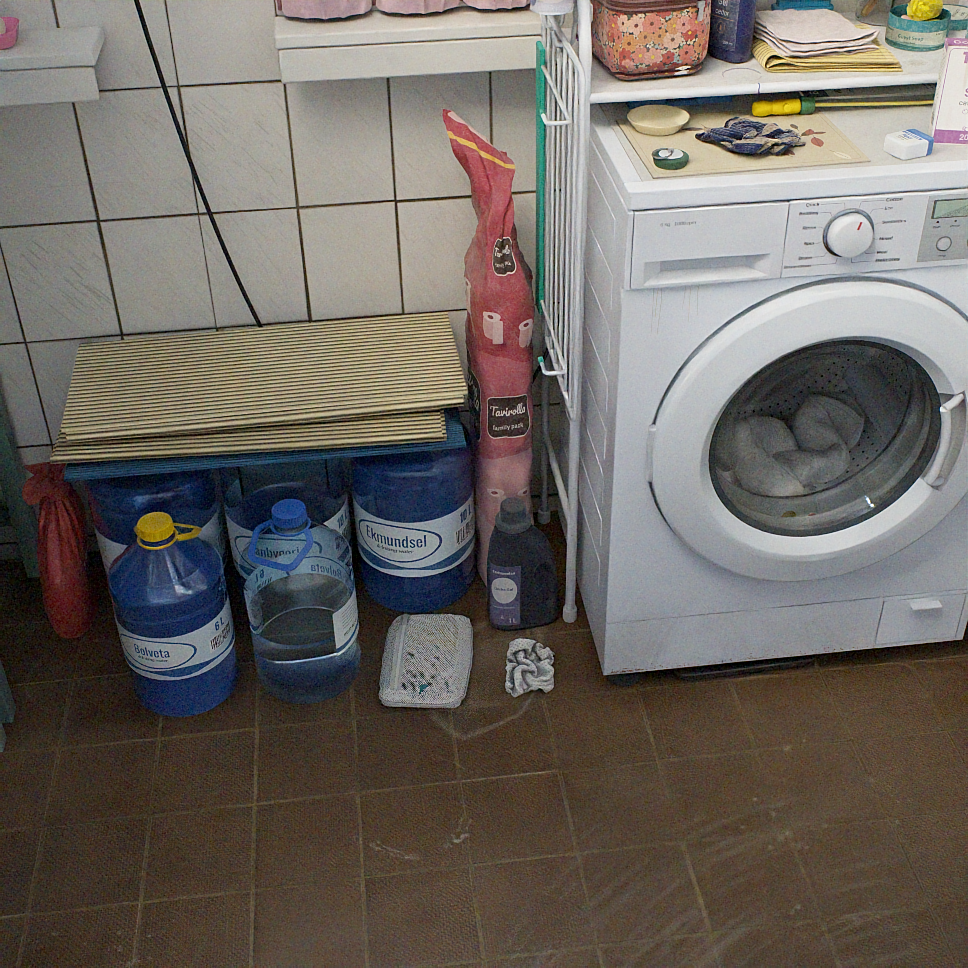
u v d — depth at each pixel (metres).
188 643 1.991
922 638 2.123
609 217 1.714
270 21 1.908
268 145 2.016
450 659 2.111
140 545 1.952
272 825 1.908
